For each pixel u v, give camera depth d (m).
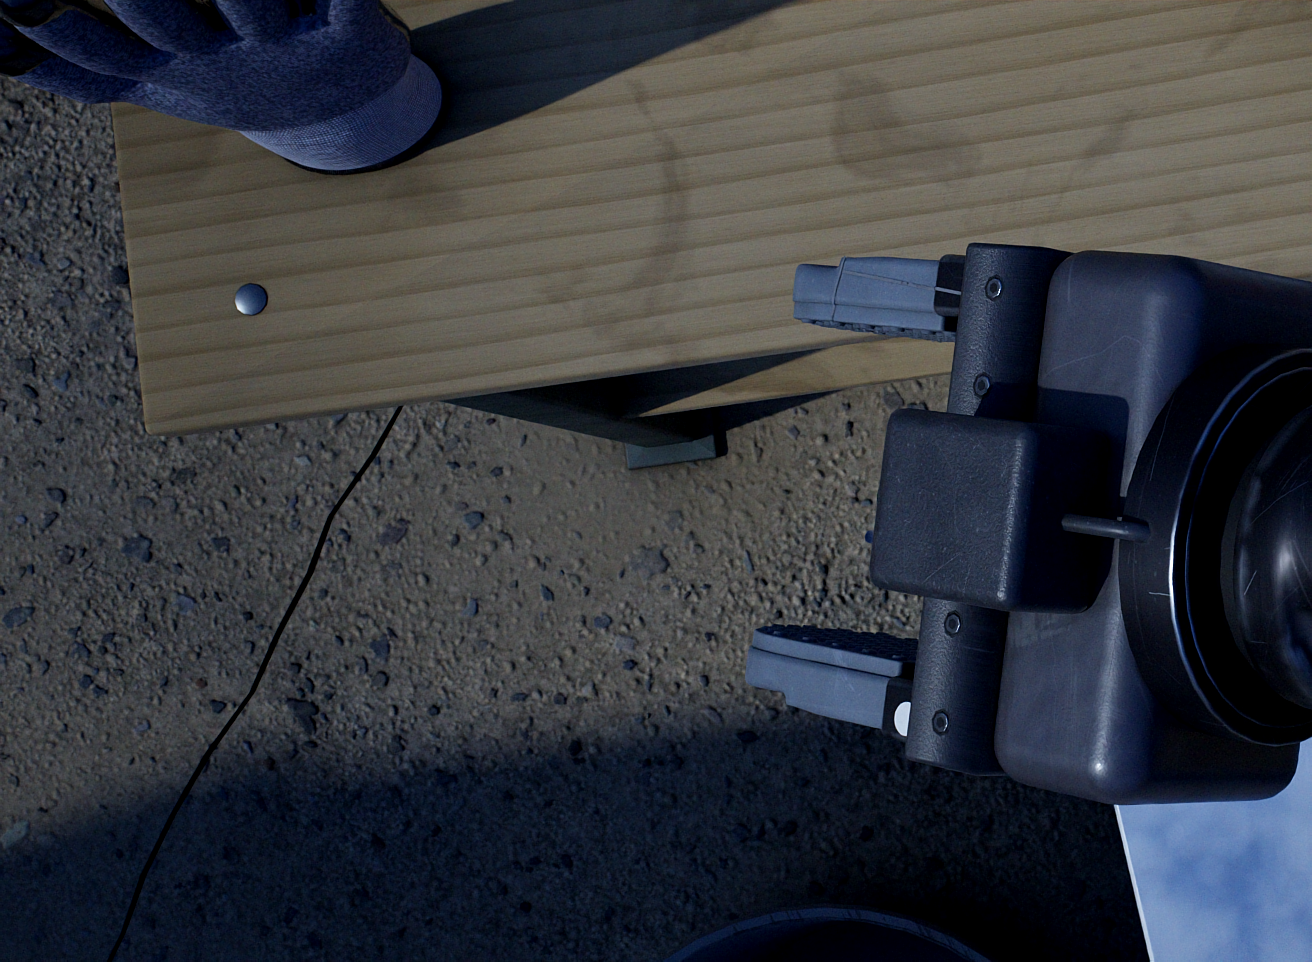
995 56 1.045
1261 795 0.506
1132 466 0.478
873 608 1.825
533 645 1.824
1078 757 0.478
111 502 1.832
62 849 1.813
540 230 1.040
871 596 1.826
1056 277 0.494
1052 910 1.809
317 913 1.810
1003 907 1.809
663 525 1.830
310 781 1.817
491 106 1.044
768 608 1.825
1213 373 0.476
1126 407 0.480
